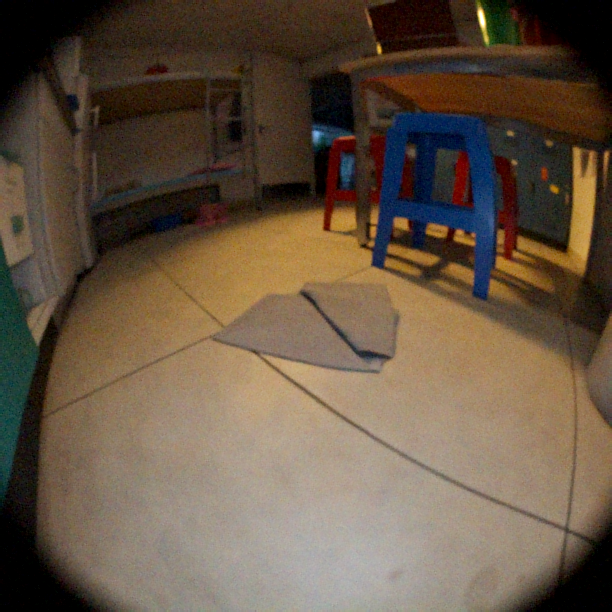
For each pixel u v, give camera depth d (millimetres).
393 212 617
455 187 919
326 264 744
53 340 380
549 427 186
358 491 190
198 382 329
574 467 116
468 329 414
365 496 184
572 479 105
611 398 135
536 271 722
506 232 795
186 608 62
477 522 125
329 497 187
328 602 84
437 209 531
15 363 130
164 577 83
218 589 87
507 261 810
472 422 239
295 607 79
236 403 298
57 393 255
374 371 342
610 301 385
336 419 274
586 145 362
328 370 350
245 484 199
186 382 328
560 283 618
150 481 180
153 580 76
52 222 379
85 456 176
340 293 557
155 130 1828
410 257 798
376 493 185
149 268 855
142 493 163
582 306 450
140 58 1123
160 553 106
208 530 145
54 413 215
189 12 795
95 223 1780
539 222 1255
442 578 84
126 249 1350
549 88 237
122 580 63
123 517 126
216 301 558
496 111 608
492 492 148
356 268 707
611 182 329
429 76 516
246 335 427
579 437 145
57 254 423
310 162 3379
